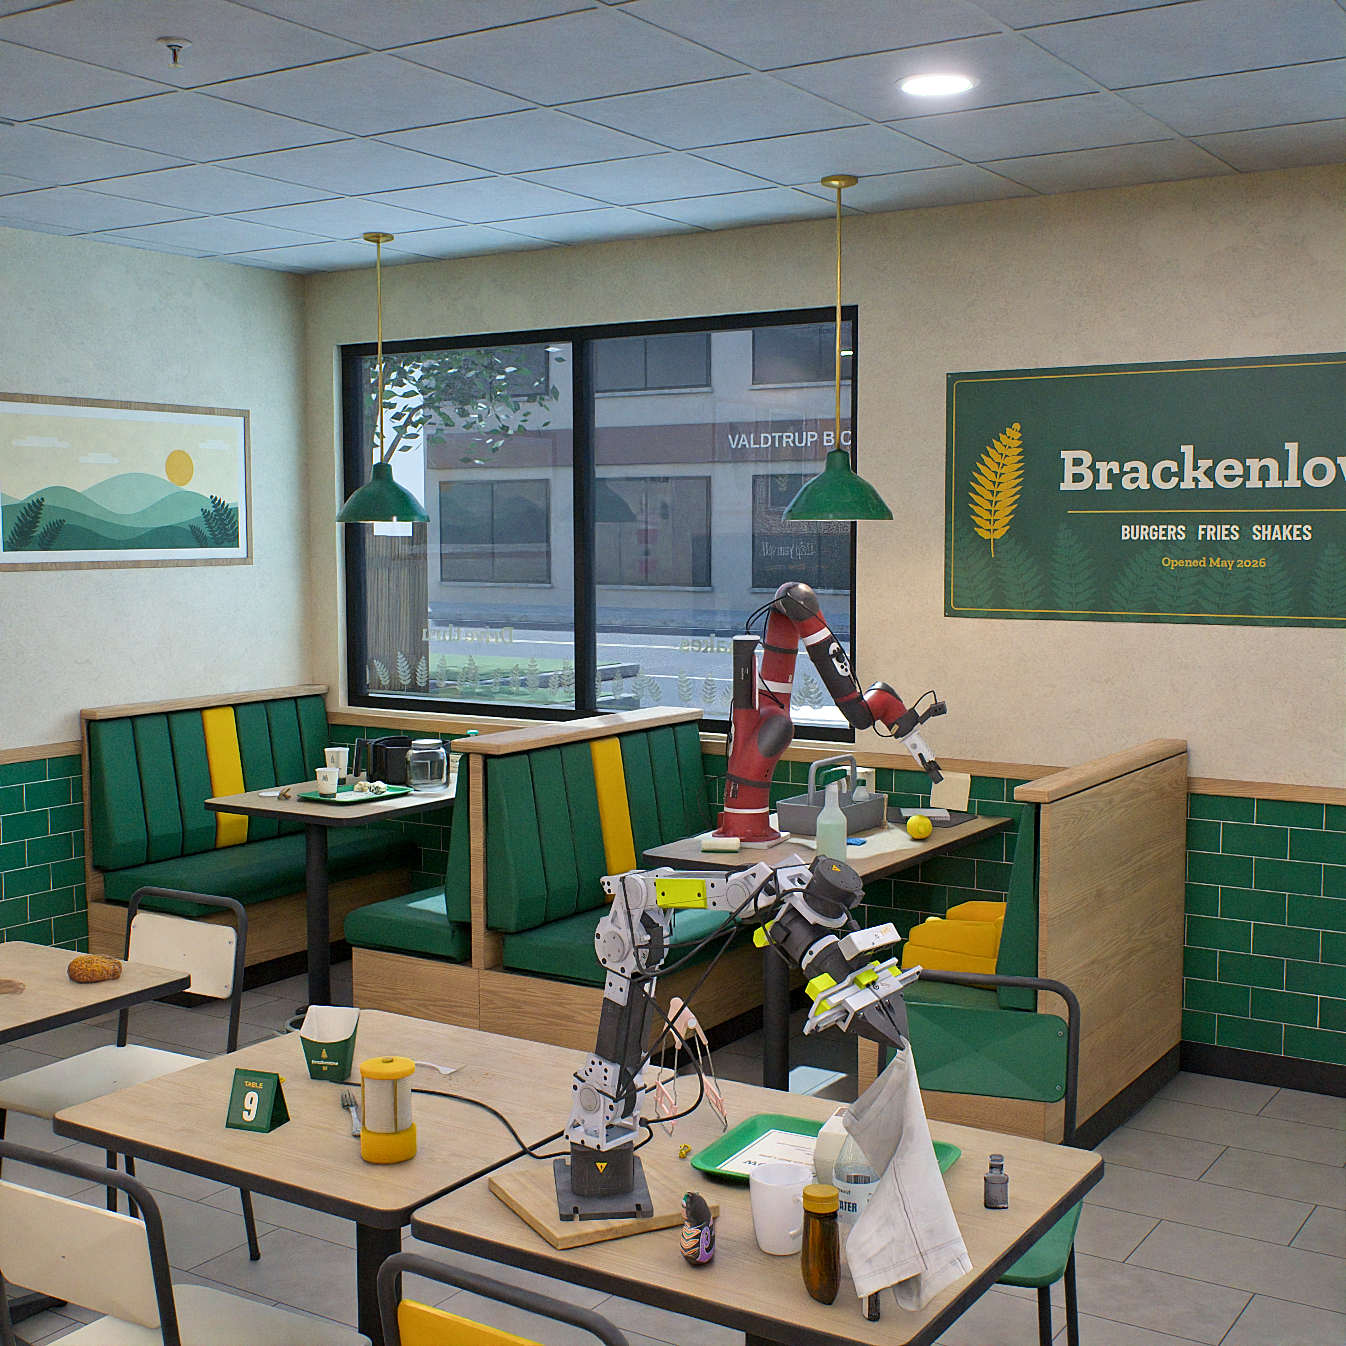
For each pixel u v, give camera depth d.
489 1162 2.633
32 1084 3.919
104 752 6.334
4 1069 5.507
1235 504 5.243
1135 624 5.441
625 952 2.362
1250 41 3.752
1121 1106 4.967
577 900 5.626
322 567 7.292
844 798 5.680
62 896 6.333
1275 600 5.201
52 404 6.208
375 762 6.443
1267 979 5.294
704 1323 3.744
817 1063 5.546
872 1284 2.068
